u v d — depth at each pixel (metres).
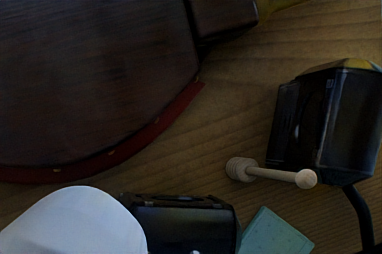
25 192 0.287
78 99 0.238
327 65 0.250
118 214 0.064
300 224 0.341
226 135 0.310
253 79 0.305
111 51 0.236
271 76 0.307
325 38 0.310
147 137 0.268
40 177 0.259
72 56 0.232
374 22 0.316
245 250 0.328
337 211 0.346
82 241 0.053
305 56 0.310
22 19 0.222
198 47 0.275
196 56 0.248
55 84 0.233
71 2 0.226
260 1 0.254
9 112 0.231
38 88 0.232
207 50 0.280
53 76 0.232
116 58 0.237
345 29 0.312
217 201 0.253
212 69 0.297
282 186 0.330
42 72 0.230
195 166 0.310
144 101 0.246
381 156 0.344
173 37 0.242
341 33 0.312
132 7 0.233
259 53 0.302
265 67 0.305
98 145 0.246
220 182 0.317
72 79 0.235
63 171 0.259
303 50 0.309
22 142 0.236
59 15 0.226
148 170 0.302
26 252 0.053
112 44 0.235
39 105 0.234
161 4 0.236
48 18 0.225
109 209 0.063
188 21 0.243
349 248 0.357
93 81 0.237
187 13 0.250
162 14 0.238
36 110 0.234
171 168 0.306
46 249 0.052
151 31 0.238
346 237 0.354
